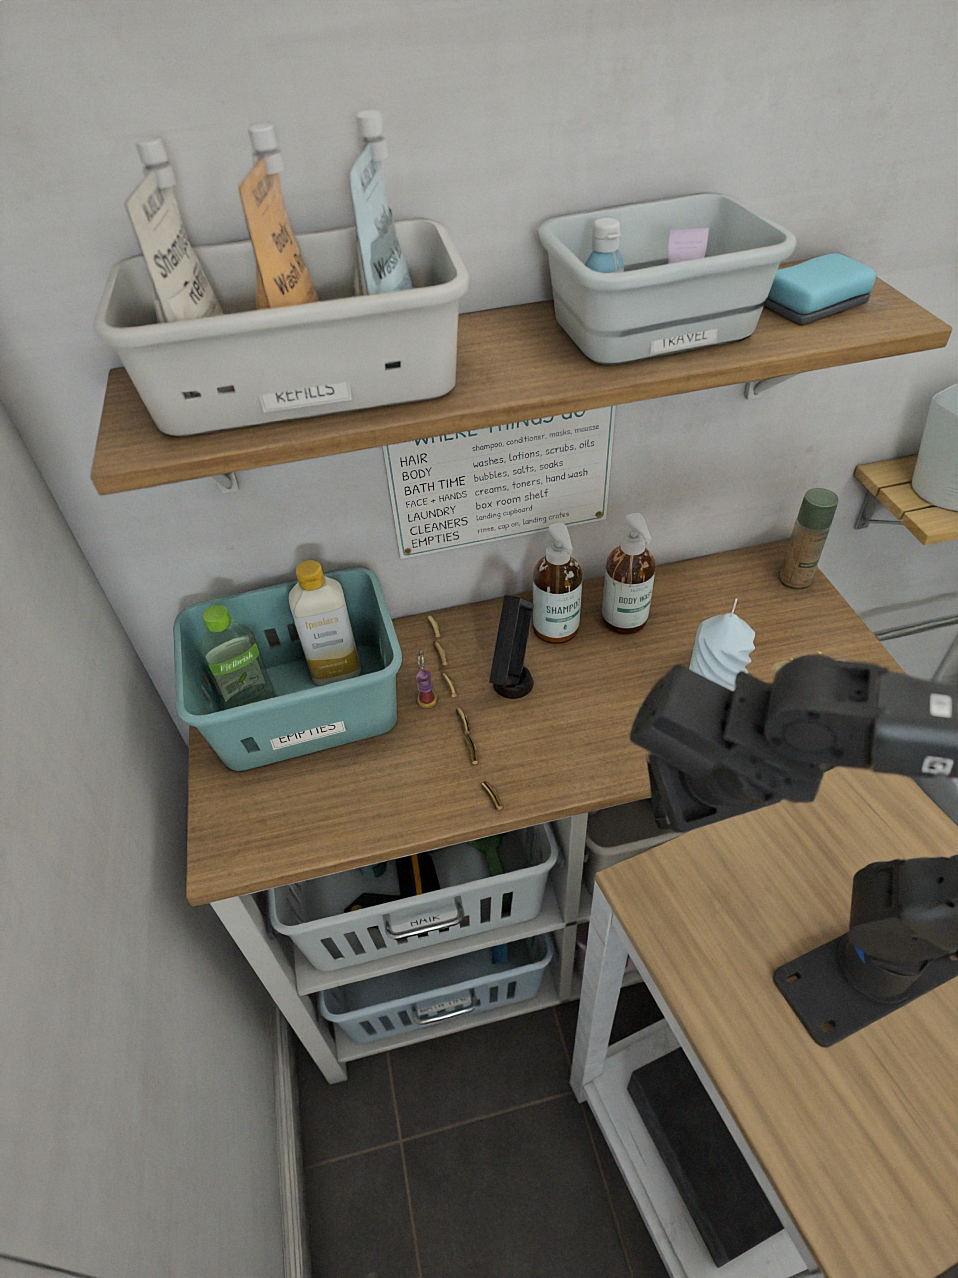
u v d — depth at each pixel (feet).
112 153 2.294
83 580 3.138
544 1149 4.592
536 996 4.850
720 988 2.532
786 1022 2.453
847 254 3.061
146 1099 2.702
